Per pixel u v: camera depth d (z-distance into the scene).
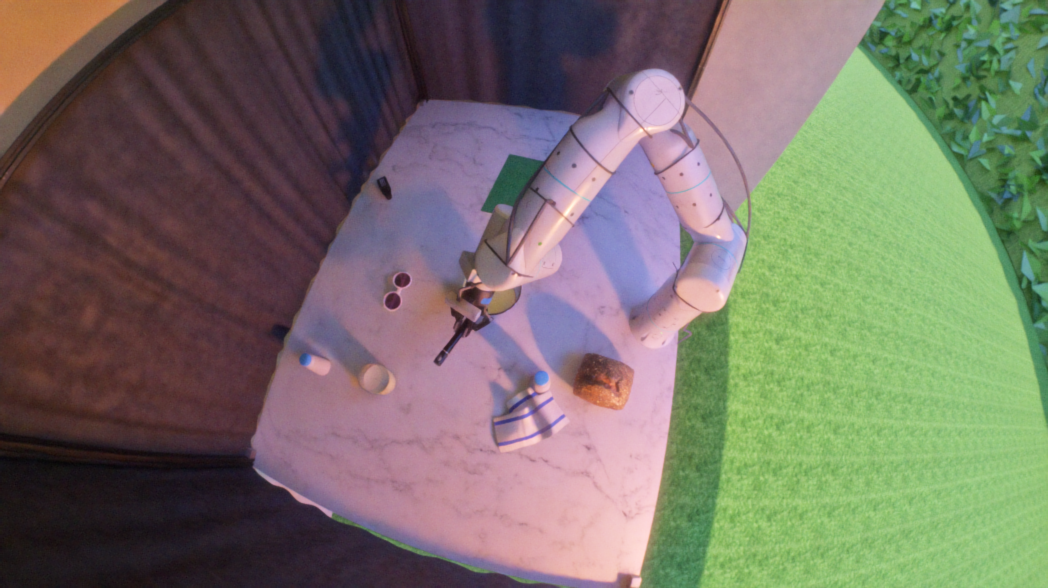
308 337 0.967
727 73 1.310
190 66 0.392
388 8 0.959
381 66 1.078
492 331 0.976
